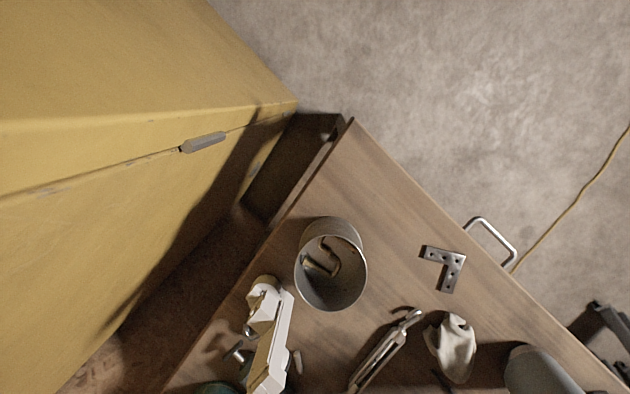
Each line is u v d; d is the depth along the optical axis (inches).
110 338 23.79
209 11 34.15
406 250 17.31
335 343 19.35
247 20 44.72
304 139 49.41
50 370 15.09
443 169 50.46
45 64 6.47
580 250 54.13
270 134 34.19
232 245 42.08
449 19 44.26
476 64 45.87
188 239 26.70
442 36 44.85
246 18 44.65
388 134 48.91
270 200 52.71
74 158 6.44
